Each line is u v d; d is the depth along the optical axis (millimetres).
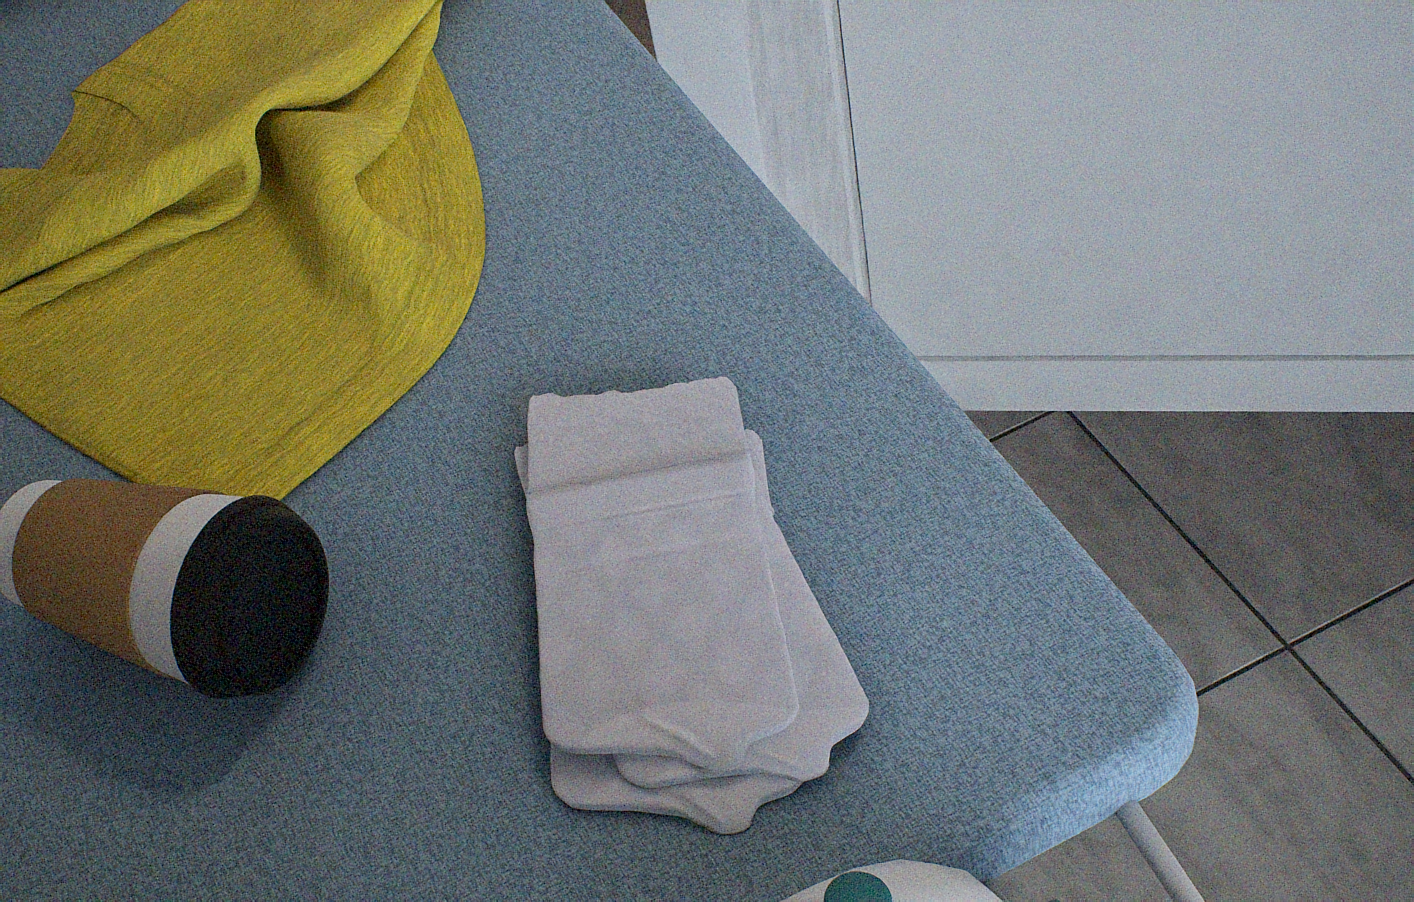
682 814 604
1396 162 1396
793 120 1215
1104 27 1348
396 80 856
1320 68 1347
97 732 662
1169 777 610
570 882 597
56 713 670
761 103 1070
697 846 598
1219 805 1571
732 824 598
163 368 772
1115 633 626
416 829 618
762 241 771
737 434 689
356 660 665
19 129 896
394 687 655
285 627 649
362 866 612
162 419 754
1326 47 1334
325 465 728
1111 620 629
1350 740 1592
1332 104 1368
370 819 623
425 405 740
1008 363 1592
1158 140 1412
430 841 614
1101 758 598
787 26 1189
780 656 621
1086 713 608
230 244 816
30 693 678
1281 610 1683
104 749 657
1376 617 1664
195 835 629
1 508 739
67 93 909
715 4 1006
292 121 812
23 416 770
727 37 1020
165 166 801
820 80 1325
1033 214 1480
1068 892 1542
